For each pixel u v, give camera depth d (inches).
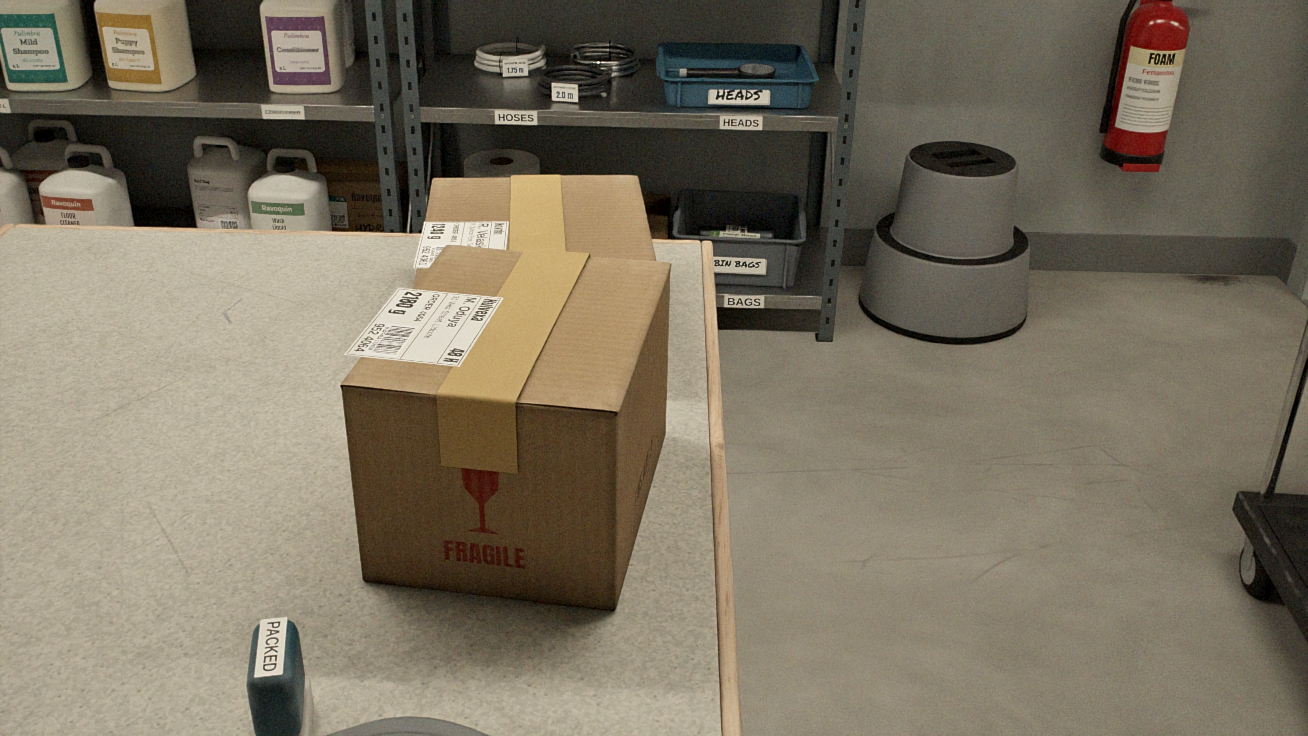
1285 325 127.01
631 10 125.65
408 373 30.89
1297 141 130.53
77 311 46.52
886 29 126.01
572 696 29.62
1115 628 86.28
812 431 107.87
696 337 45.54
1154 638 85.45
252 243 52.18
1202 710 79.58
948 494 99.97
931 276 120.18
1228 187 133.03
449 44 127.00
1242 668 83.01
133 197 136.15
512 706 29.30
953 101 129.30
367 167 130.31
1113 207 134.35
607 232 44.77
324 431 39.58
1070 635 85.57
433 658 30.67
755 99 112.72
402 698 29.47
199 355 43.75
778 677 81.54
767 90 112.45
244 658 30.55
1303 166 131.78
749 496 99.27
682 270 50.56
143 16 111.19
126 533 34.82
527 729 28.68
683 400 41.63
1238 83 127.82
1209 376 117.51
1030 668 82.67
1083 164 132.17
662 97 115.95
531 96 115.54
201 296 47.78
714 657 30.86
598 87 114.77
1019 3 124.54
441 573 32.52
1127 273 137.38
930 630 85.78
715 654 30.96
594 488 30.52
